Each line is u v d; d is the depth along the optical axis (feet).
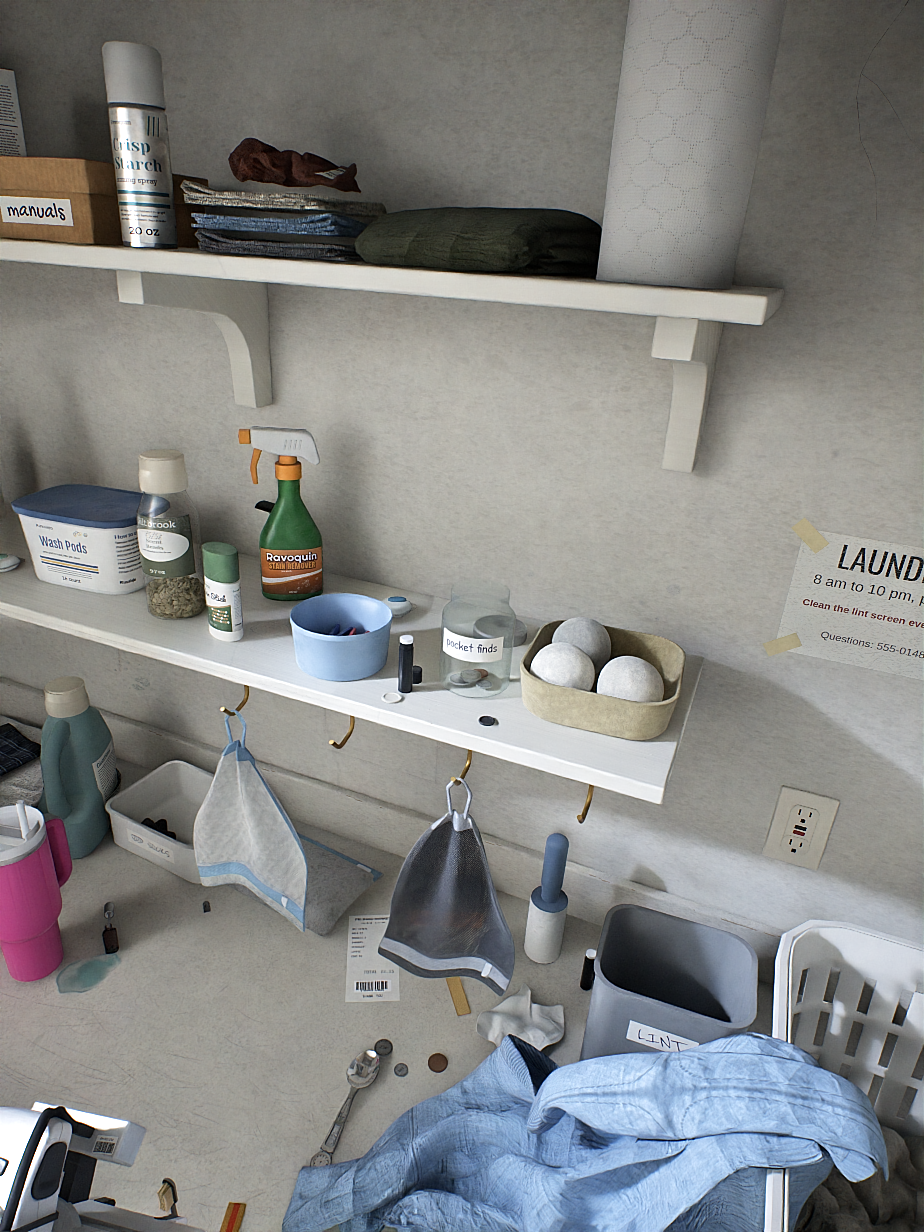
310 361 3.372
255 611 3.317
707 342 2.366
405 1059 3.176
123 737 4.759
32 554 3.414
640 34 1.827
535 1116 2.460
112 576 3.333
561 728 2.635
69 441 4.092
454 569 3.489
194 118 3.156
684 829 3.543
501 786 3.855
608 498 3.095
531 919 3.581
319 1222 2.526
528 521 3.264
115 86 2.370
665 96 1.819
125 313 3.648
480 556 3.414
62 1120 1.740
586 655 2.673
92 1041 3.164
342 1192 2.575
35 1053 3.103
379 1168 2.614
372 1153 2.668
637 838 3.661
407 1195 2.570
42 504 3.366
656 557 3.111
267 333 3.375
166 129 2.486
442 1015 3.369
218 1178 2.731
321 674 2.818
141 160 2.452
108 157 3.372
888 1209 2.636
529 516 3.254
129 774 4.731
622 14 2.477
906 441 2.624
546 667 2.636
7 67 3.395
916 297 2.463
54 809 3.878
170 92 3.153
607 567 3.207
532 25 2.583
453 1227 2.408
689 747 3.375
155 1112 2.924
